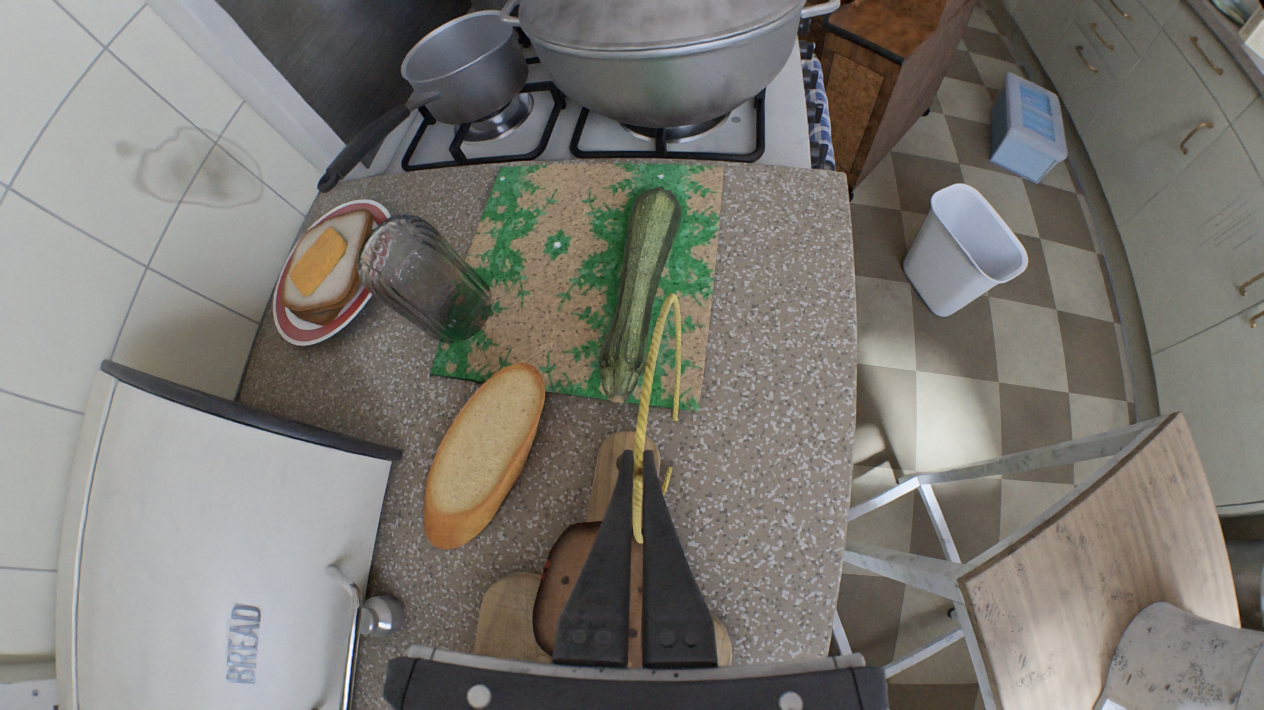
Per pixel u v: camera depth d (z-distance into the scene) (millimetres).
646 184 355
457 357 337
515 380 302
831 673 82
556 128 476
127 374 193
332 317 364
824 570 246
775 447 276
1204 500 224
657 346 166
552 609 240
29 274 162
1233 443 479
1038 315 1070
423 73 446
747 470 275
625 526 132
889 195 1295
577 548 249
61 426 200
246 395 384
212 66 272
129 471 181
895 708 849
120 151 217
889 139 1169
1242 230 438
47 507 182
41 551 170
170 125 257
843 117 1053
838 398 277
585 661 94
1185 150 582
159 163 258
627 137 450
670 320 313
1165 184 693
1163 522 237
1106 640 225
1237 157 406
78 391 216
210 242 333
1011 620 261
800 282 307
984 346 1086
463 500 283
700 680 85
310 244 384
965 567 308
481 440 294
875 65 841
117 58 183
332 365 368
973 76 1401
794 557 252
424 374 343
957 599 300
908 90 960
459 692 81
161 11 197
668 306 191
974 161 1274
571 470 297
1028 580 267
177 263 301
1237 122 375
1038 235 1142
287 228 426
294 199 427
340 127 422
